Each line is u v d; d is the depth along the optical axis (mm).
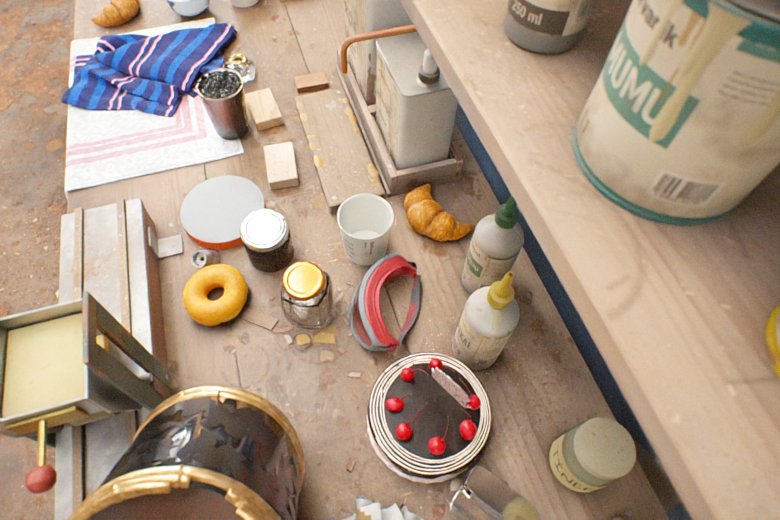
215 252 852
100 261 778
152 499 407
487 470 671
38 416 500
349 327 807
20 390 527
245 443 476
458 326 732
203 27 1218
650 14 234
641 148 267
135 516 407
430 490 680
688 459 225
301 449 582
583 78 365
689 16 214
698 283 274
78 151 991
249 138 1026
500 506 613
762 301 269
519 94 354
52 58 2468
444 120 845
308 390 751
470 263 783
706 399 239
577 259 281
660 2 226
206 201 906
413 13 424
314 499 672
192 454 431
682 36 220
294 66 1149
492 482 651
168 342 788
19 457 1476
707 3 204
